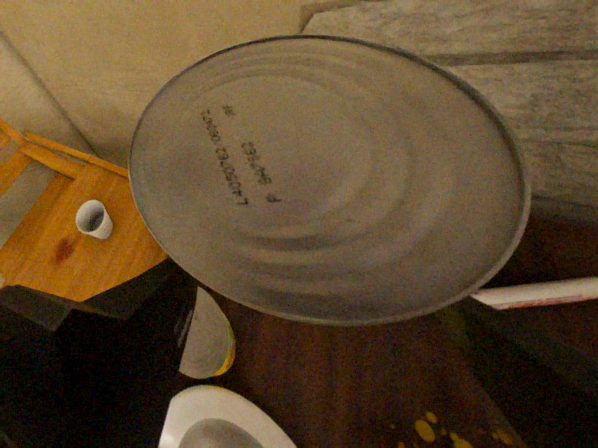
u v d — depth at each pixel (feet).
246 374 0.858
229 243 0.170
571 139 0.756
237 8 1.078
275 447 0.709
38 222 2.538
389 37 0.840
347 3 0.851
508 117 0.801
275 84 0.214
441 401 0.664
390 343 0.770
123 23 1.530
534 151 0.846
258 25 1.081
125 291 0.243
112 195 1.588
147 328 0.222
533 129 0.785
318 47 0.210
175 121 0.262
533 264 0.749
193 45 1.357
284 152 0.180
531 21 0.649
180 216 0.201
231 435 0.770
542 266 0.739
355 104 0.171
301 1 0.926
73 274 1.333
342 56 0.194
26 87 2.952
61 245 1.478
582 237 0.741
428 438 0.636
